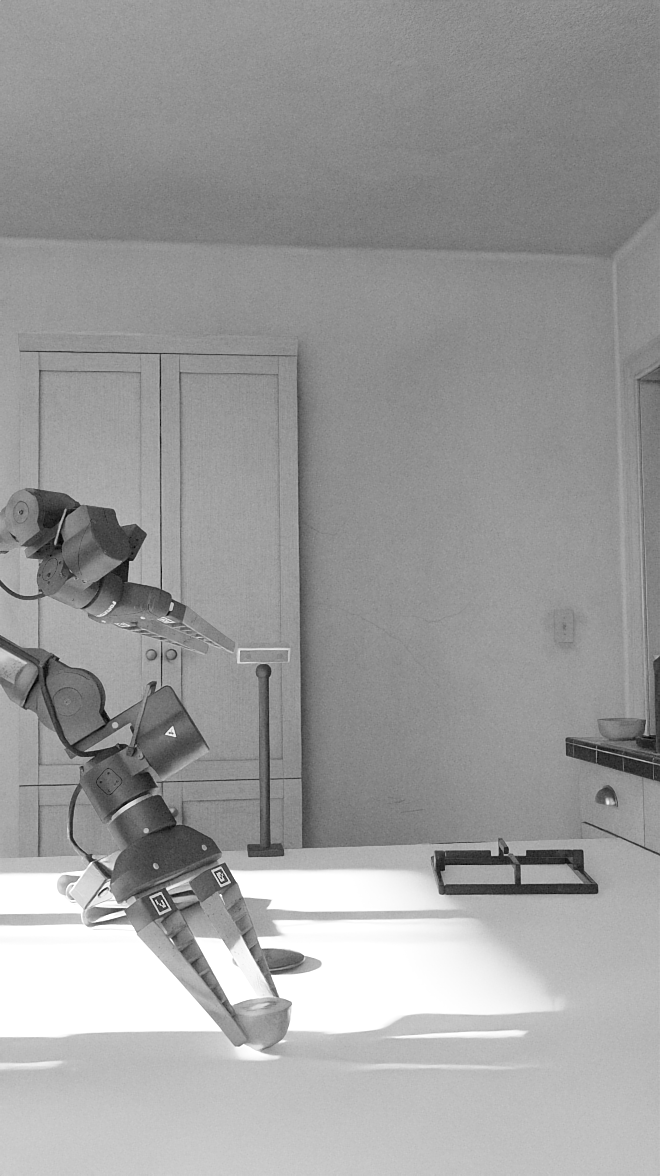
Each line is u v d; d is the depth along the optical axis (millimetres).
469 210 3583
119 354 3448
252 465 3486
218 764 3411
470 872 1699
